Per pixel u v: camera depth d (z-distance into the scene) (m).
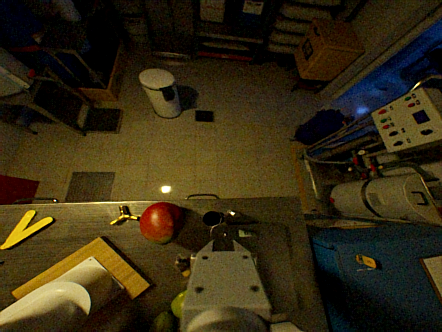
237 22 1.504
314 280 0.420
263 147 1.544
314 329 0.381
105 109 1.403
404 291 0.386
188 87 1.678
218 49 1.815
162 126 1.467
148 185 1.261
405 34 1.229
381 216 0.921
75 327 0.260
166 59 1.776
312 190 1.313
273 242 0.415
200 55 1.801
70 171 1.214
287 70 2.009
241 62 1.938
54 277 0.334
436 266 0.416
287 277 0.390
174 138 1.441
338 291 0.382
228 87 1.760
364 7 1.404
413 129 0.681
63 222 0.385
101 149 1.310
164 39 1.774
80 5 1.152
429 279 0.403
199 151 1.431
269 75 1.927
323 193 1.278
